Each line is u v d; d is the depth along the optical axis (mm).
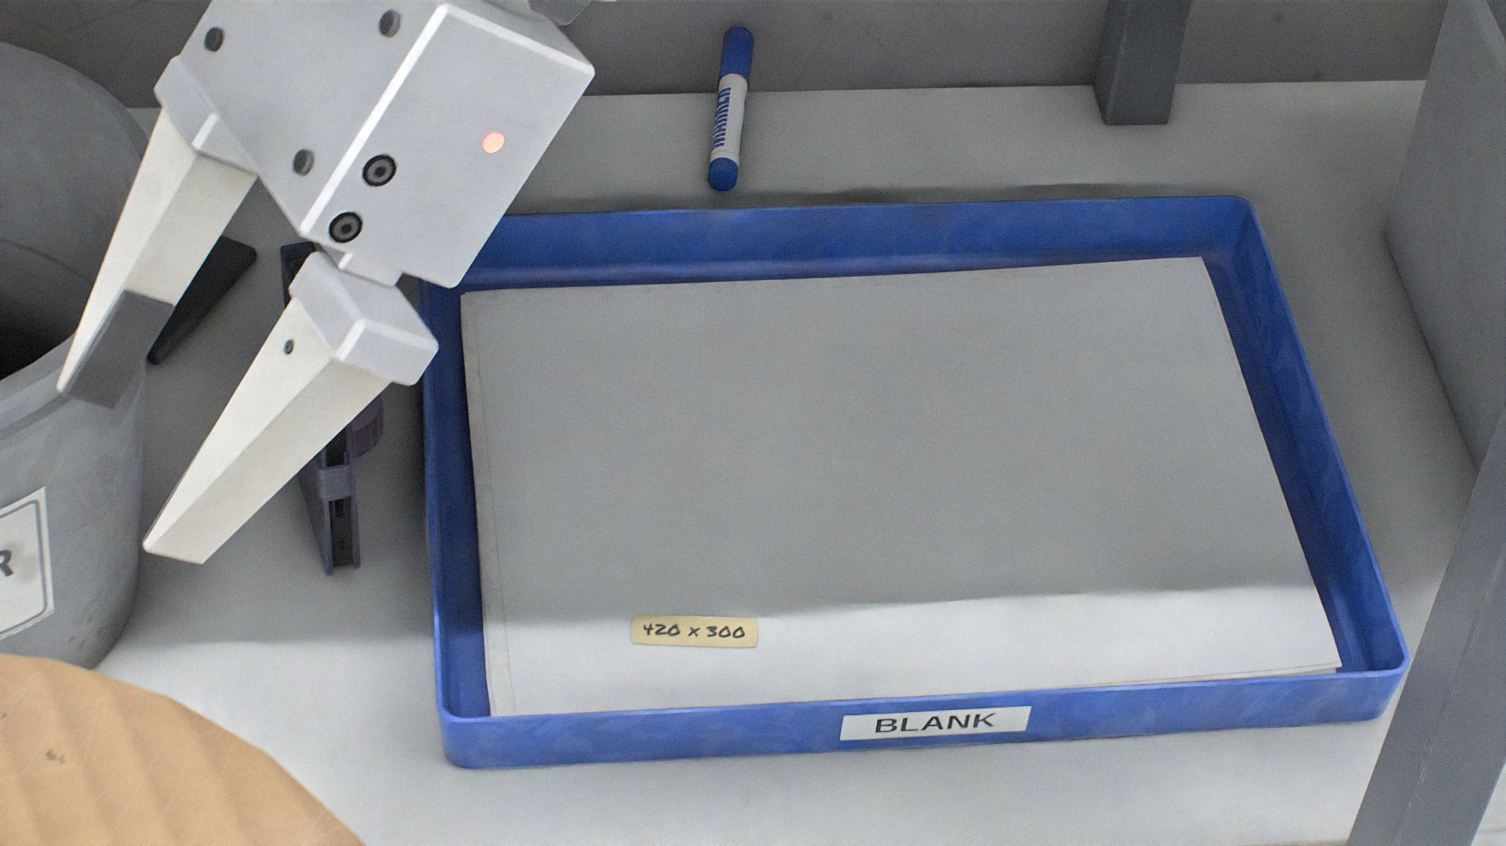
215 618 1397
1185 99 1731
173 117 680
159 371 1514
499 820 1324
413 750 1349
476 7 609
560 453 1472
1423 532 1490
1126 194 1665
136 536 1365
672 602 1406
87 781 784
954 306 1569
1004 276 1588
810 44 1743
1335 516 1462
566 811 1330
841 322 1554
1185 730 1379
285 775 794
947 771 1360
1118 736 1381
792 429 1495
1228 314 1592
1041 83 1786
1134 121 1708
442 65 604
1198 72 1793
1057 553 1445
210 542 656
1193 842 1339
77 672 814
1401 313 1608
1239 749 1380
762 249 1586
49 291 1387
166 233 683
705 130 1681
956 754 1368
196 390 1506
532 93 620
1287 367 1534
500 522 1436
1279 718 1380
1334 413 1548
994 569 1434
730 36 1716
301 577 1419
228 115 643
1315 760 1378
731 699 1366
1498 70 1448
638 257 1580
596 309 1548
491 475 1458
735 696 1367
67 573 1290
